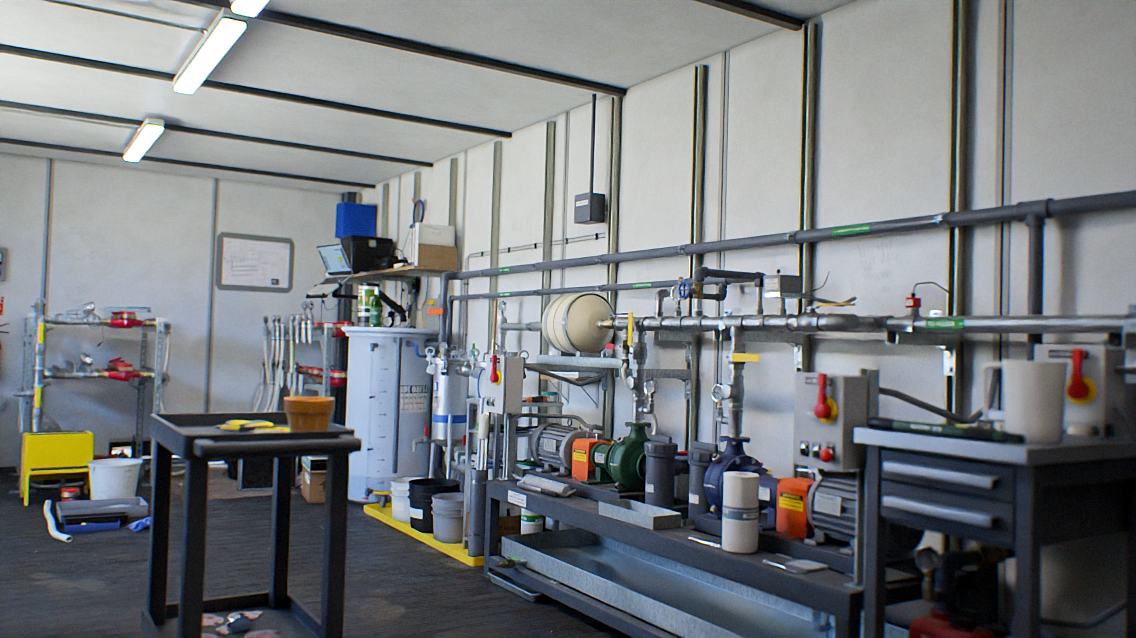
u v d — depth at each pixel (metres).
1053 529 2.137
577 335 3.985
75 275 7.038
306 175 7.358
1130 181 2.525
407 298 7.007
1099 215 2.593
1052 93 2.725
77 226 7.048
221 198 7.633
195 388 7.507
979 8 2.943
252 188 7.772
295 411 2.507
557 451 4.058
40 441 5.733
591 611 3.437
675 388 4.185
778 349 3.641
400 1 3.515
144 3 3.618
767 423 3.676
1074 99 2.667
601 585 3.484
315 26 3.753
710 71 4.068
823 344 3.443
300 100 4.934
